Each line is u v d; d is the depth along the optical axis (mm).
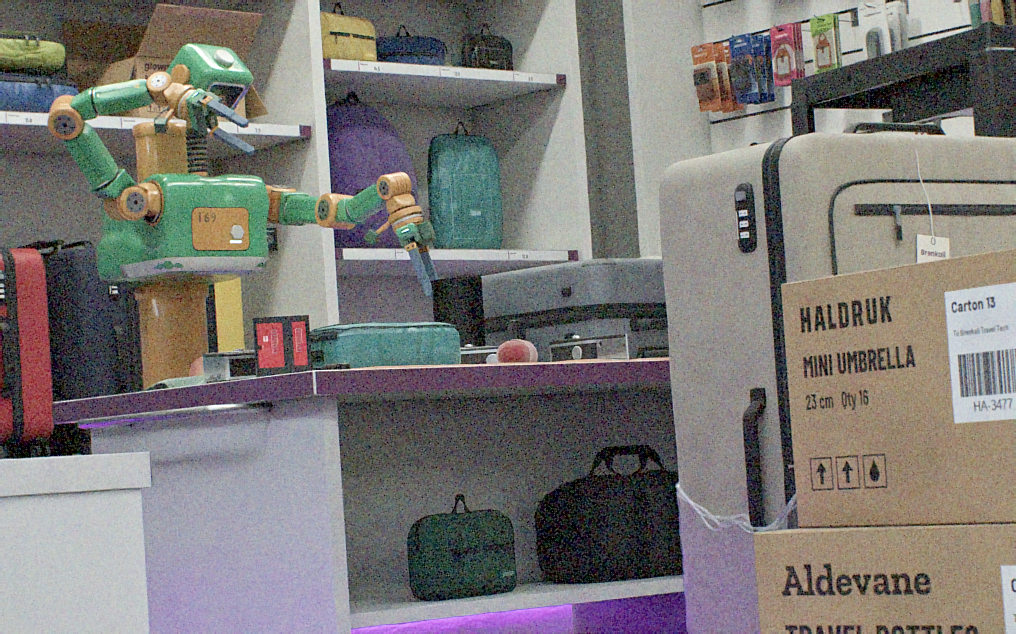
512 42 7238
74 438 6049
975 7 6380
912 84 4360
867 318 2438
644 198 7129
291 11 6535
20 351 5923
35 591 2388
